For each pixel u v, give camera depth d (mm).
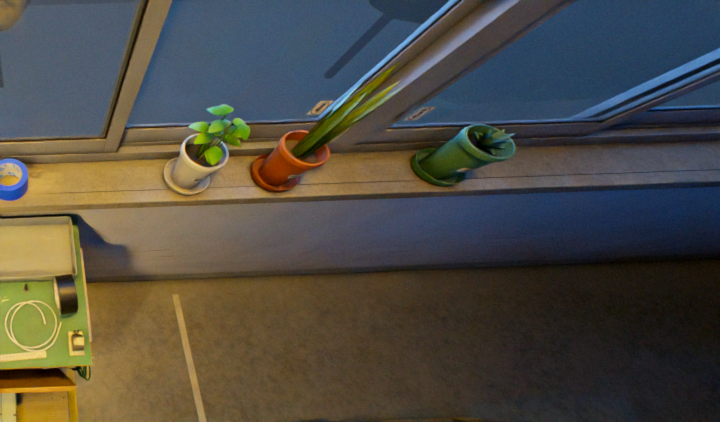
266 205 895
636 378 1480
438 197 889
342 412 1432
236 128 603
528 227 1143
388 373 1495
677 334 1557
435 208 958
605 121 765
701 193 930
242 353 1535
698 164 806
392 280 1675
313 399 1454
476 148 693
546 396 1453
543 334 1561
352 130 743
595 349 1532
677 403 1438
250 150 803
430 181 781
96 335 1572
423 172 780
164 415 1432
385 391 1465
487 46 549
